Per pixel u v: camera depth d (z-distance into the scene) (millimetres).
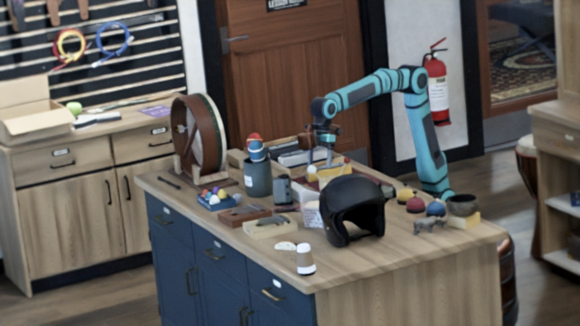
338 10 8696
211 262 6080
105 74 8041
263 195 6162
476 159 9217
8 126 7413
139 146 7756
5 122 7440
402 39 8850
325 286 5218
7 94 7698
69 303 7543
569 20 7010
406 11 8818
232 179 6398
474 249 5509
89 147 7632
